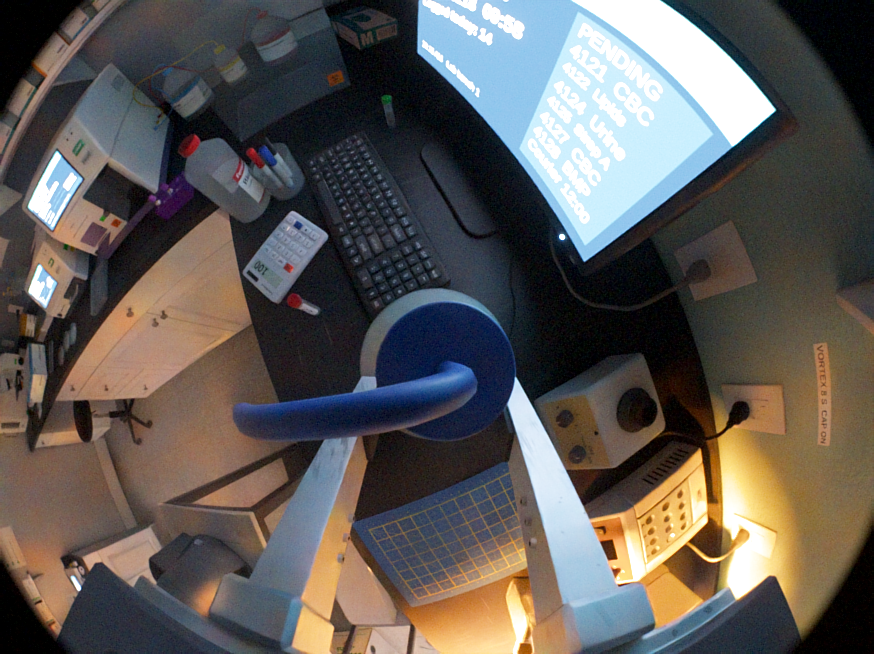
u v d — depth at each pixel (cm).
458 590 39.0
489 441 42.3
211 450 132.7
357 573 99.7
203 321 98.1
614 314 43.5
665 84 9.8
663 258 34.8
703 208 23.2
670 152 13.1
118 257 50.3
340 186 46.1
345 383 44.0
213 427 134.1
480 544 40.0
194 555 36.5
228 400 135.3
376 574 40.2
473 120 48.5
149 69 32.1
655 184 16.0
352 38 51.0
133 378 97.2
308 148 49.3
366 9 49.2
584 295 44.0
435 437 8.4
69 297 43.7
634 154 16.3
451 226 46.0
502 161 44.2
